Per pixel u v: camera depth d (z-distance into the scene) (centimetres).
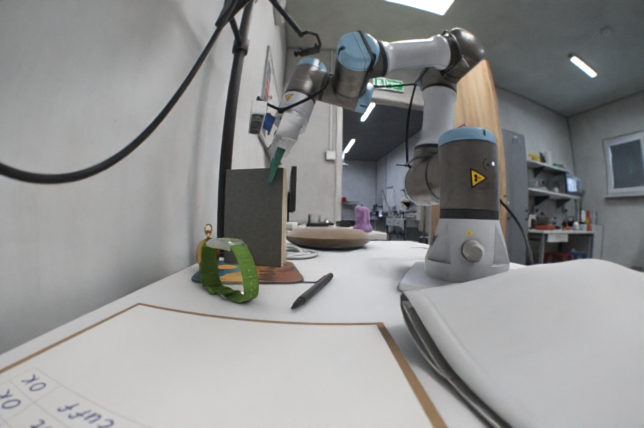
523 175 199.1
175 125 36.5
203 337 14.3
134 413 6.4
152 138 30.1
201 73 43.2
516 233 199.2
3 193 8.5
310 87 40.6
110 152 21.5
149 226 31.2
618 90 138.0
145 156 28.9
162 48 27.2
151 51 24.8
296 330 16.8
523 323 11.1
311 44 220.0
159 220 34.1
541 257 185.7
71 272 16.0
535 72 189.3
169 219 37.4
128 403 6.8
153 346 12.0
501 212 138.9
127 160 24.9
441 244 30.3
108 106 19.6
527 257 252.7
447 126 39.6
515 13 121.0
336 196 231.0
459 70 34.5
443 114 39.5
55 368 6.7
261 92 114.7
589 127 217.2
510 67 198.3
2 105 6.9
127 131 24.0
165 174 35.2
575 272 13.7
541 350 9.2
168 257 37.0
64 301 14.7
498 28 147.1
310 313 21.2
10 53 6.0
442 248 30.2
